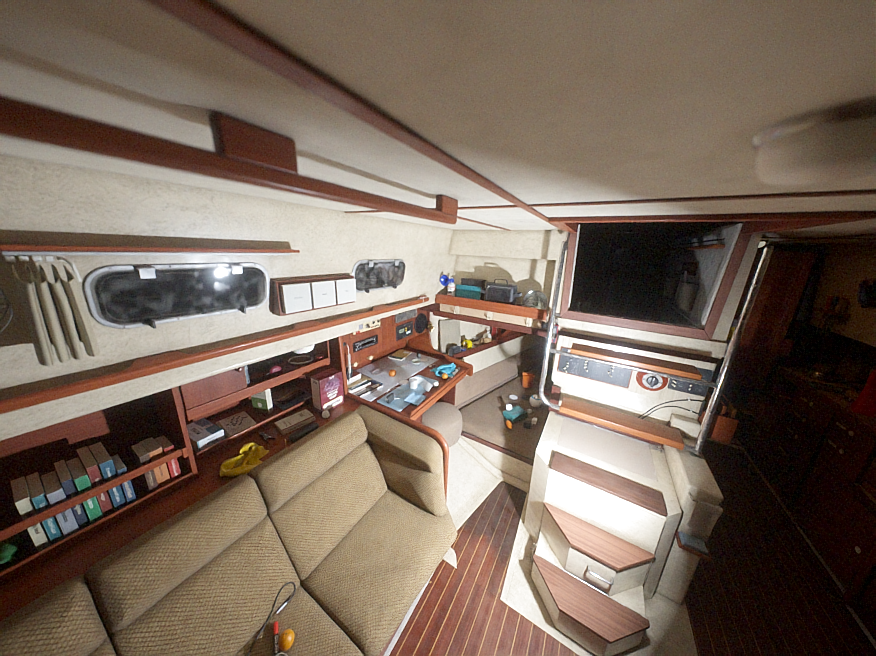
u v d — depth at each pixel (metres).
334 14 0.180
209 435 1.360
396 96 0.275
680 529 1.363
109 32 0.206
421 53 0.212
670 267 2.865
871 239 1.533
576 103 0.273
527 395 2.702
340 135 0.381
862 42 0.186
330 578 1.145
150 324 0.835
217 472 1.231
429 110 0.300
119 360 0.825
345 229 1.339
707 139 0.344
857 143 0.261
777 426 2.260
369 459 1.567
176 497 1.107
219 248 0.892
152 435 1.298
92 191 0.675
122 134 0.264
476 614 1.369
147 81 0.270
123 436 1.215
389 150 0.432
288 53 0.215
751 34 0.182
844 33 0.179
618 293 3.725
